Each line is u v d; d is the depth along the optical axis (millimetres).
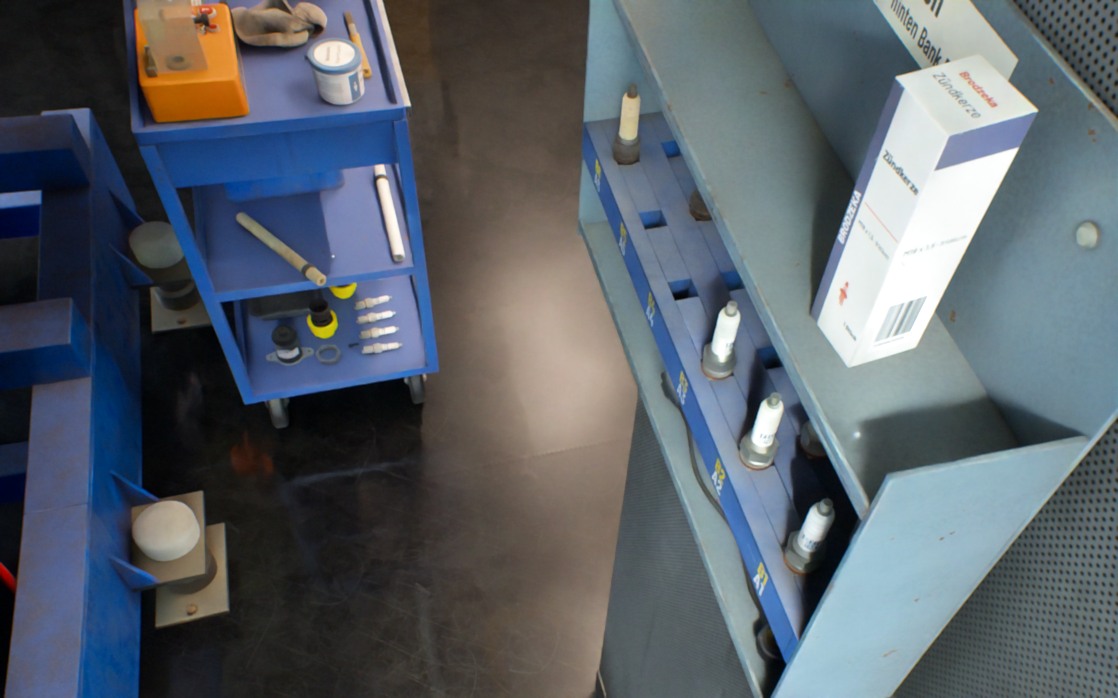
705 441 700
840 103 628
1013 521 519
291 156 1799
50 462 1892
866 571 526
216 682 2067
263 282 2046
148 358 2552
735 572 758
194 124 1703
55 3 3384
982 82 437
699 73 687
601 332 2666
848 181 626
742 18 725
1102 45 428
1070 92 441
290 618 2151
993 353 520
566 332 2661
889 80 571
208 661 2092
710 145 643
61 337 1933
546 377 2567
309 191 2203
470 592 2199
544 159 3074
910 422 517
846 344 531
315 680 2073
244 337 2384
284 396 2285
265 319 2409
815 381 531
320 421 2457
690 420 726
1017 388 507
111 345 2198
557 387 2549
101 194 2397
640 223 809
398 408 2489
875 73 584
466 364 2582
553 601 2193
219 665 2087
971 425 517
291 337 2286
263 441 2416
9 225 2574
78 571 1765
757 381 716
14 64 3194
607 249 960
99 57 3242
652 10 727
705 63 693
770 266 581
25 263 2721
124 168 2956
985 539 530
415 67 3310
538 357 2606
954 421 518
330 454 2400
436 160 3049
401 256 2102
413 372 2331
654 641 1457
